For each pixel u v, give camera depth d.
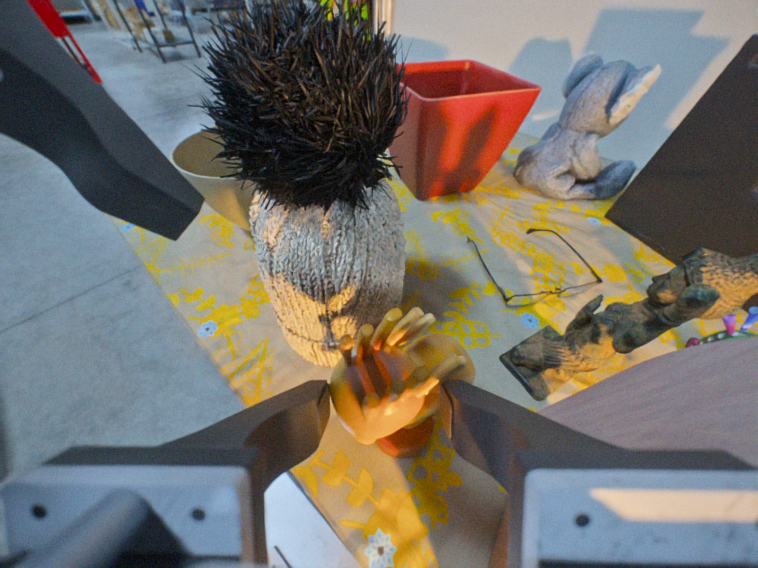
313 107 0.119
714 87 0.308
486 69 0.446
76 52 4.744
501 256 0.393
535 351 0.252
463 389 0.106
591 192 0.478
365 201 0.192
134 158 0.075
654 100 0.505
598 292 0.352
